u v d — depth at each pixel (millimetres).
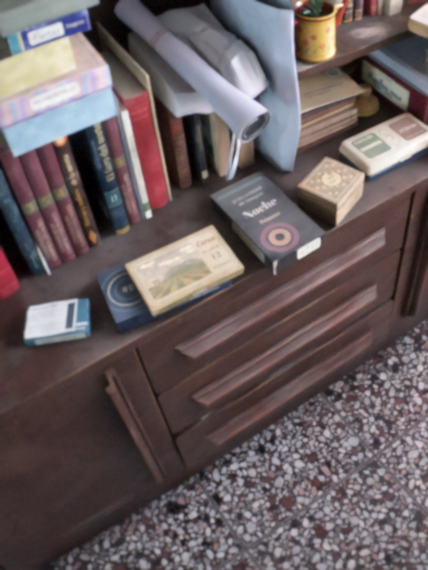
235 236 1068
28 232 968
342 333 1398
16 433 874
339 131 1266
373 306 1435
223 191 1096
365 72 1355
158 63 1007
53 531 1123
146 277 939
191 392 1139
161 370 1030
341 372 1656
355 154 1172
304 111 1188
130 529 1354
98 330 918
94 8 1016
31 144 791
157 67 999
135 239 1050
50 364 870
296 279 1129
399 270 1415
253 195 1094
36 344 888
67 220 954
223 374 1176
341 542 1372
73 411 937
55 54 751
